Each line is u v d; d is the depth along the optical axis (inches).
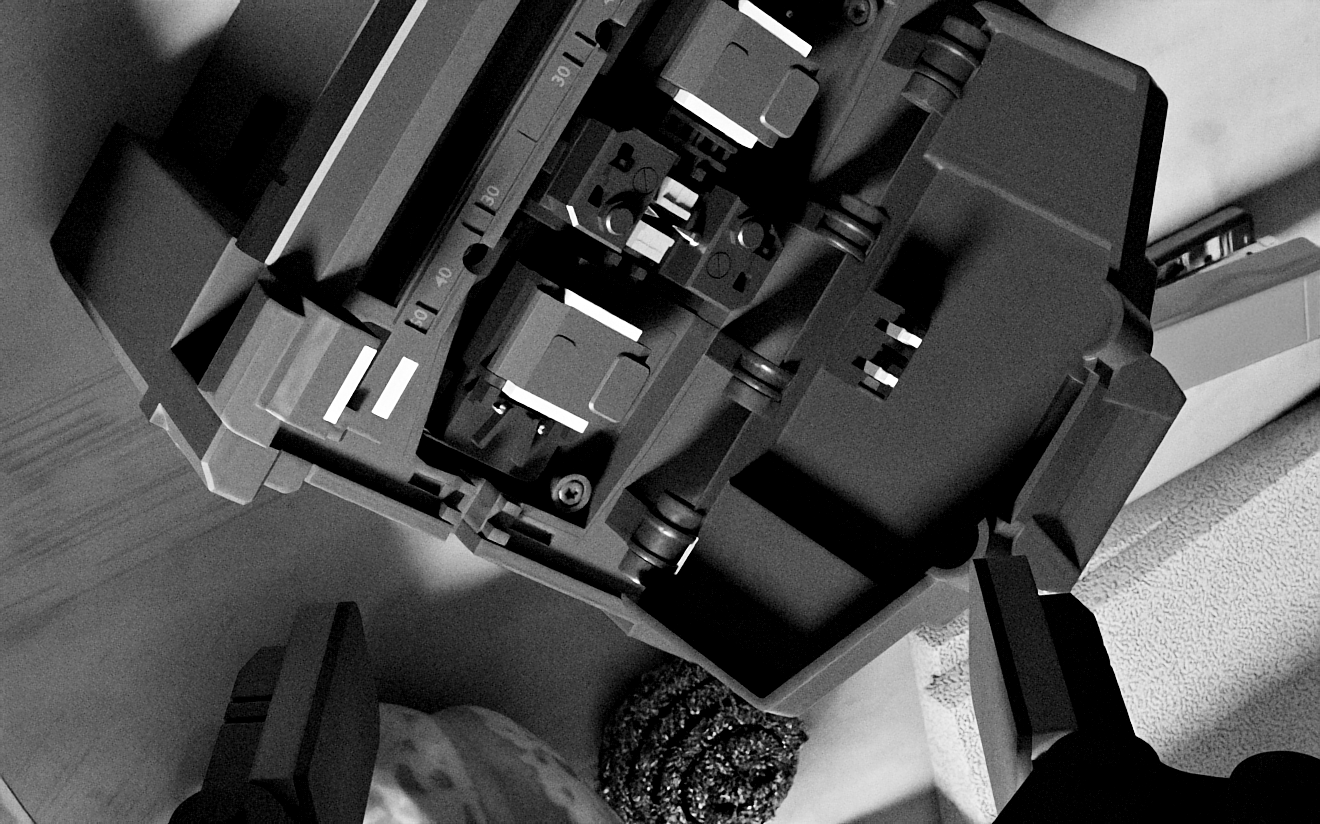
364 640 9.19
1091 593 22.39
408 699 19.28
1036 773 7.35
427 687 19.34
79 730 17.57
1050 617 8.61
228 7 15.77
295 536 17.96
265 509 17.70
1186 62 21.26
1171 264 21.95
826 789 22.72
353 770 8.69
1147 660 22.96
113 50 15.42
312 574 18.20
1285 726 24.98
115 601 17.28
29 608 16.87
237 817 7.43
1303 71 22.26
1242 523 22.90
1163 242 21.96
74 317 16.10
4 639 16.86
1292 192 22.92
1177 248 21.82
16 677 17.05
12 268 15.67
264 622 18.13
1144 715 23.33
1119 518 23.24
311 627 8.77
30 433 16.28
